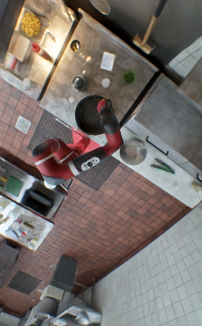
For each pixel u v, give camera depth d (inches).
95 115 46.05
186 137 39.80
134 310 86.85
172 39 27.65
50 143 31.12
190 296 65.82
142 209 104.48
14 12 21.02
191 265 74.62
